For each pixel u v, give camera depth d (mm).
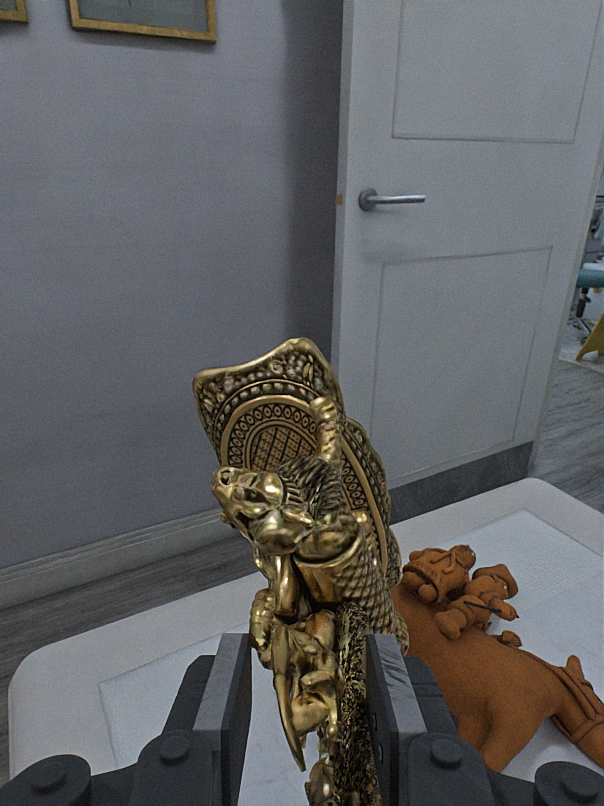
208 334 1414
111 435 1396
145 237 1247
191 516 1607
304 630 153
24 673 429
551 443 2280
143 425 1428
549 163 1463
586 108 1454
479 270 1485
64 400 1305
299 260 1455
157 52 1117
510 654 366
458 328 1531
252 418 200
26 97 1045
